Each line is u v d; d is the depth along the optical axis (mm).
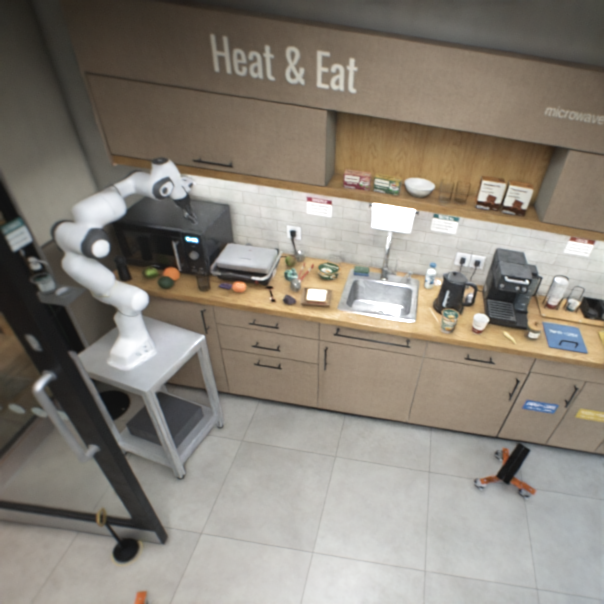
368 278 2571
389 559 2219
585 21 1762
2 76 1871
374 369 2490
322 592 2065
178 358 2056
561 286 2411
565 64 1729
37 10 1962
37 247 2218
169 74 1856
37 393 1243
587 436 2674
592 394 2421
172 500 2317
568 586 2219
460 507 2487
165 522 2225
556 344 2293
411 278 2625
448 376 2458
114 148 2109
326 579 2111
